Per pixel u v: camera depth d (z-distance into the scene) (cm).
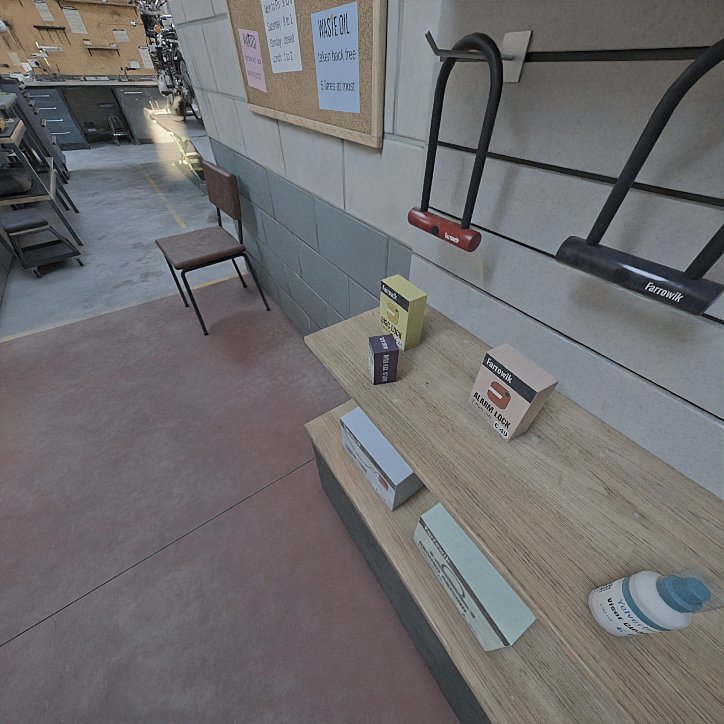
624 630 32.2
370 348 57.0
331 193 101.9
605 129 39.3
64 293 230.8
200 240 185.0
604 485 46.0
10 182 248.8
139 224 326.6
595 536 41.2
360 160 83.2
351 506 89.2
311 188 111.7
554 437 51.8
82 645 93.5
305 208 122.1
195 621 96.9
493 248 58.5
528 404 44.1
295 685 87.1
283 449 138.7
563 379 57.4
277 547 111.0
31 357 181.8
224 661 90.6
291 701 85.1
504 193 52.7
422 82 59.6
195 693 86.3
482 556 56.9
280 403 157.3
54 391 163.4
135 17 576.1
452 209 62.6
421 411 55.6
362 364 64.2
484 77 48.3
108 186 420.0
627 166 32.2
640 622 29.9
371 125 72.8
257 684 87.3
